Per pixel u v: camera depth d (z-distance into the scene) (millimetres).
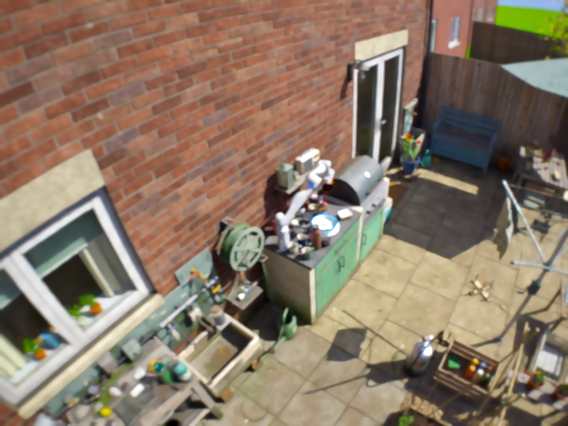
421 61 5132
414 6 4172
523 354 2677
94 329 1887
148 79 1624
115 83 1476
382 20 3519
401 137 5340
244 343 2824
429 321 3149
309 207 3280
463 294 3364
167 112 1805
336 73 3120
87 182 1539
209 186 2300
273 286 3284
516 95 4635
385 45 3795
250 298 2893
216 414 2426
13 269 1348
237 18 1933
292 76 2602
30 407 1485
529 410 2231
